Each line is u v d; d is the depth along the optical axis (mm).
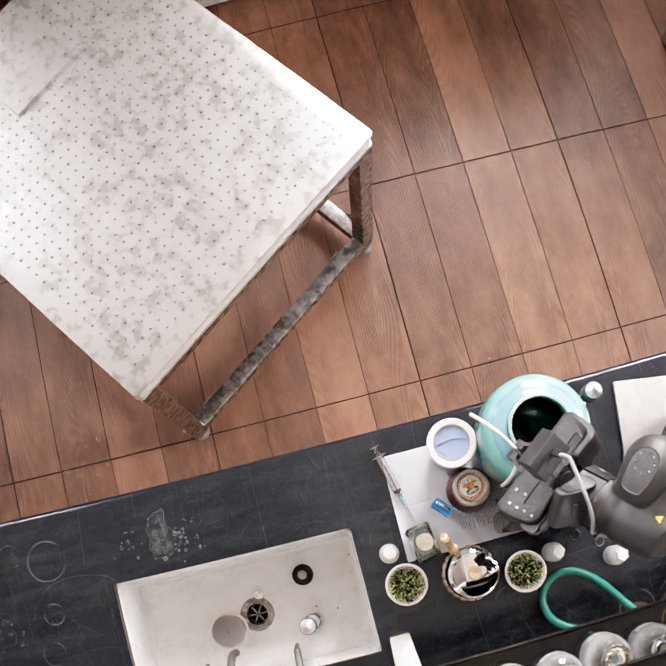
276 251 2150
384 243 2896
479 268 2866
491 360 2802
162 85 2179
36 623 1898
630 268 2846
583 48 3018
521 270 2859
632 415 1927
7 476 2786
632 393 1937
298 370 2821
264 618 2104
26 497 2770
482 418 1731
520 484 1573
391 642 1782
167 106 2166
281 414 2794
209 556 1916
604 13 3045
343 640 2056
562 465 1529
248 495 1941
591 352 2794
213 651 2063
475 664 1521
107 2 2241
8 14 2232
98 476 2776
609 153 2932
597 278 2843
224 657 2059
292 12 3091
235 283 2063
